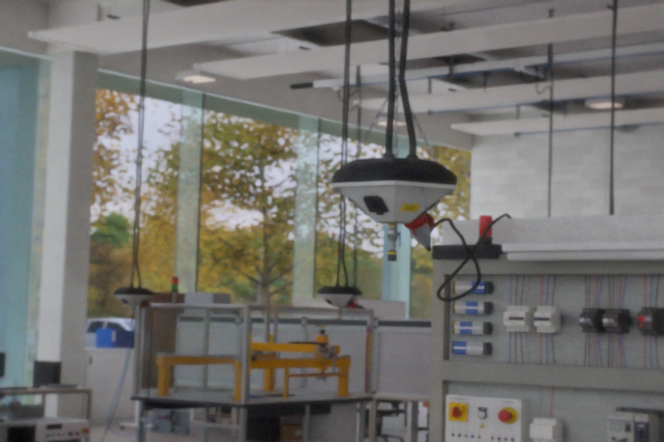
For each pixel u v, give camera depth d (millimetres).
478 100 21064
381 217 3479
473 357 4080
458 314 4124
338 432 12361
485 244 4004
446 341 4126
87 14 18393
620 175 25841
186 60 21088
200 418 20200
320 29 17842
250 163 38058
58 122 18552
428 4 15387
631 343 3785
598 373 3776
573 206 26367
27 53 18590
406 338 15649
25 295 20382
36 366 13636
